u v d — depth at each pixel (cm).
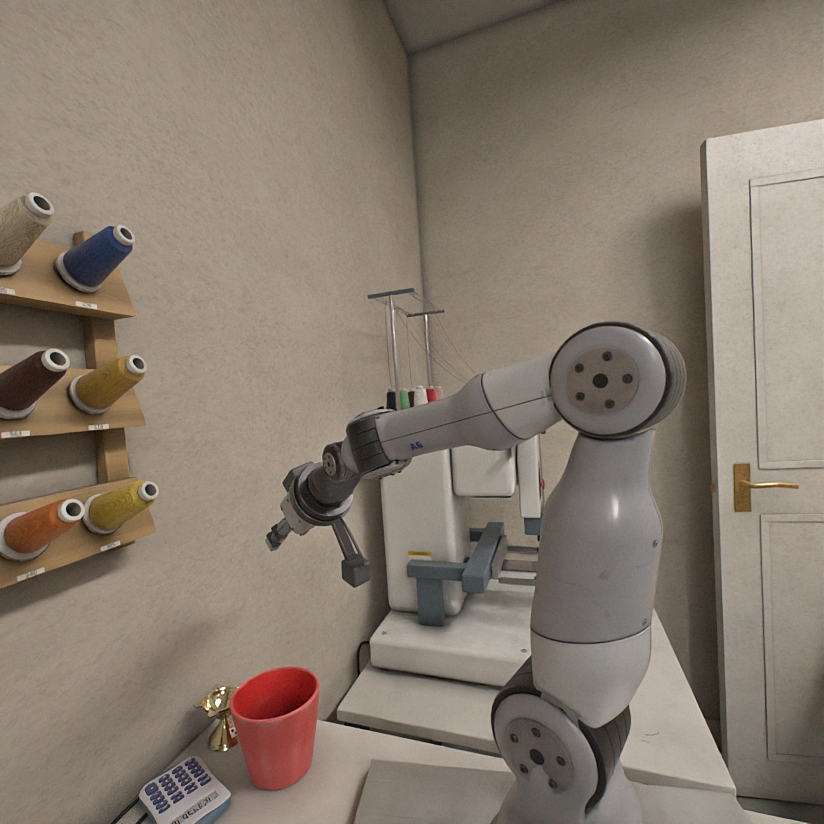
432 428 33.1
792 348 132.6
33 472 44.9
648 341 22.9
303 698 59.7
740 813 44.3
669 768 72.8
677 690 90.9
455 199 180.4
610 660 25.2
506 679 93.4
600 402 24.2
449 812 46.5
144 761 55.0
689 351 156.1
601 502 25.1
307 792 52.2
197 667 63.6
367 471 37.3
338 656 102.7
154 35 61.9
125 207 56.3
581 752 26.1
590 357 24.3
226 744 59.8
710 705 161.2
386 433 36.1
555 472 174.2
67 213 49.4
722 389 137.1
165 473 60.0
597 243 163.8
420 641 101.1
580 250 165.9
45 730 44.8
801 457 133.7
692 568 160.3
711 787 69.6
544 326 172.0
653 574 25.3
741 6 144.8
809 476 133.6
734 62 146.4
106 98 54.6
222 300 72.2
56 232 48.2
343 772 54.6
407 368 162.1
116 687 52.1
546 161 167.9
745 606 139.3
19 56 45.6
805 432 133.1
